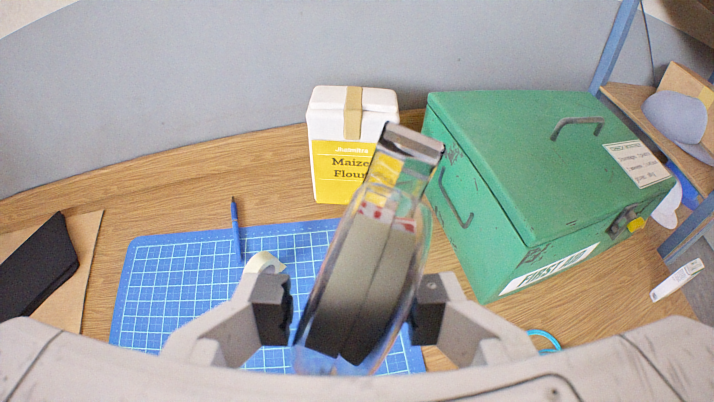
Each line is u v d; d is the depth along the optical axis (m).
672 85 0.565
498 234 0.355
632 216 0.322
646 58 0.637
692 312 0.366
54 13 0.280
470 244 0.425
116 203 0.530
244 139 0.545
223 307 0.079
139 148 0.517
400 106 0.615
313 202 0.541
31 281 0.377
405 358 0.372
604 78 0.604
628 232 0.450
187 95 0.476
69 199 0.502
